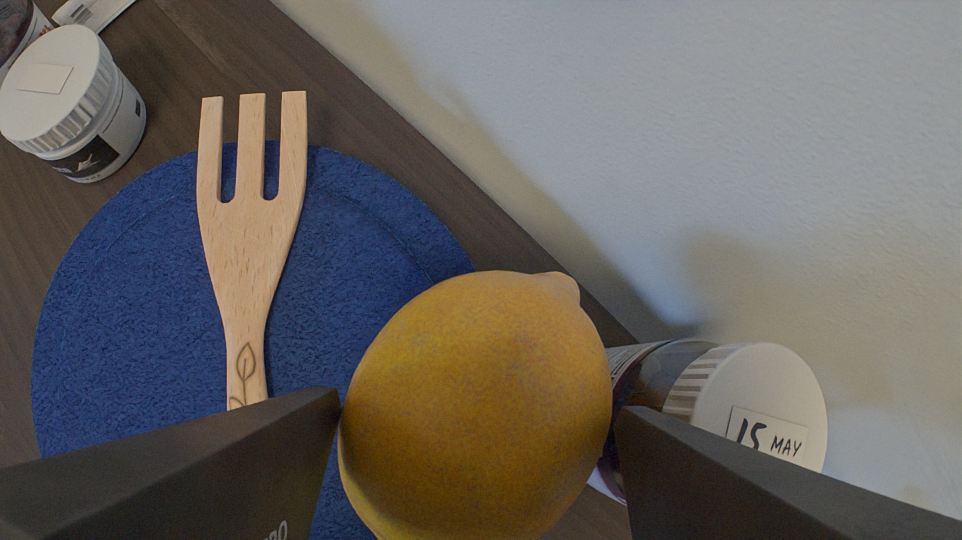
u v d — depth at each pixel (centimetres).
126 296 17.7
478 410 9.9
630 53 14.4
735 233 17.0
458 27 19.7
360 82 25.1
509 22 17.2
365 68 29.6
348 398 11.5
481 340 10.7
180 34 23.5
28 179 19.7
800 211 13.7
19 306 18.3
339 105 24.5
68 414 15.9
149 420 16.8
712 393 11.8
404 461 9.8
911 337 12.8
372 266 20.3
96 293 17.3
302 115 20.0
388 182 21.8
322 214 20.4
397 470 9.8
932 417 13.9
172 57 23.1
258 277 18.5
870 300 13.5
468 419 9.8
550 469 10.1
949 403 12.7
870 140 9.9
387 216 21.5
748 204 15.4
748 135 13.3
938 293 10.8
